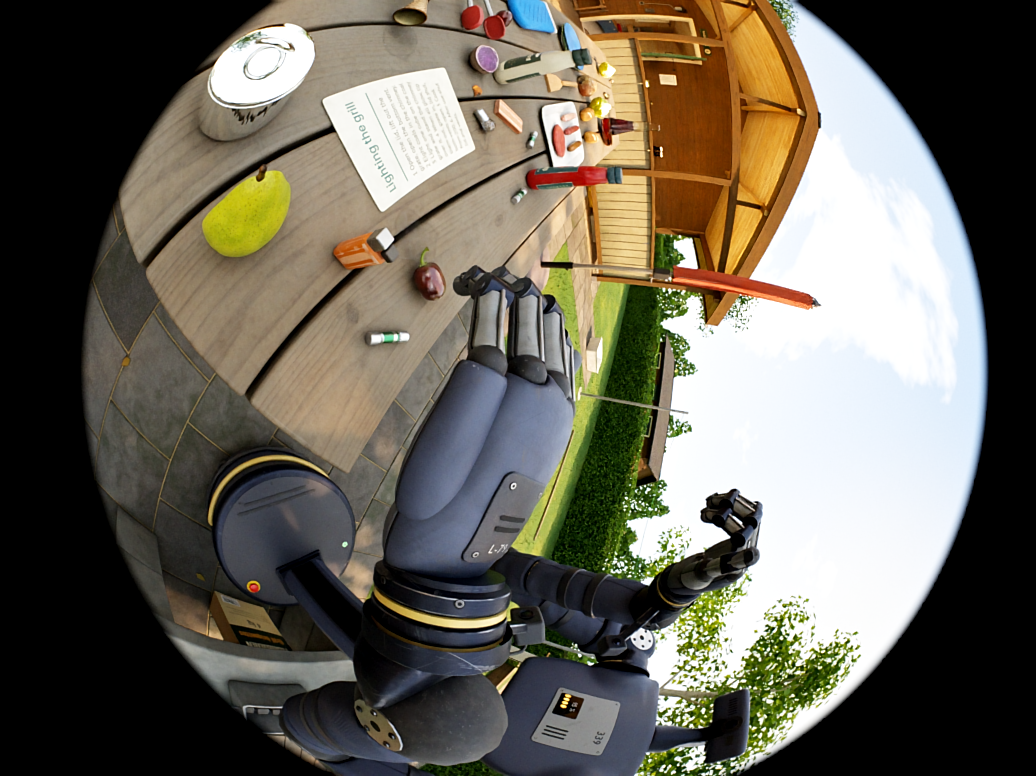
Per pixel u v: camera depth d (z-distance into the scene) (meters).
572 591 0.320
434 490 0.082
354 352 0.247
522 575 0.377
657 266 11.528
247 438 0.553
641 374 8.045
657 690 0.226
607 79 1.048
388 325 0.283
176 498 0.247
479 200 0.379
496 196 0.416
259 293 0.143
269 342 0.160
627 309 10.029
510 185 0.446
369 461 1.076
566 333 0.165
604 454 6.759
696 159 3.720
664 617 0.220
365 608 0.077
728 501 0.184
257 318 0.145
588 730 0.148
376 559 1.094
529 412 0.102
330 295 0.222
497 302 0.110
